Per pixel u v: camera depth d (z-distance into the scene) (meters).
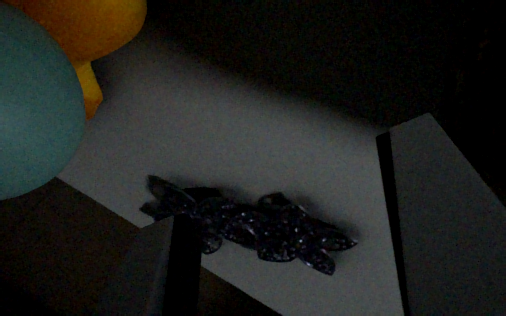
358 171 0.306
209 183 0.342
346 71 0.270
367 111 0.281
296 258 0.364
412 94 0.268
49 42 0.214
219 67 0.287
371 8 0.247
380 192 0.311
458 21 0.241
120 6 0.247
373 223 0.327
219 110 0.304
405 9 0.243
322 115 0.289
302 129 0.298
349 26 0.255
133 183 0.359
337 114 0.286
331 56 0.267
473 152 0.175
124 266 0.101
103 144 0.344
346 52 0.263
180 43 0.284
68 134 0.214
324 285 0.374
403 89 0.268
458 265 0.071
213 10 0.268
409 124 0.093
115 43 0.260
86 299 2.213
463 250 0.073
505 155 0.164
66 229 1.954
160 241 0.102
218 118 0.308
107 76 0.310
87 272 2.090
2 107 0.197
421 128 0.091
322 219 0.336
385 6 0.245
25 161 0.206
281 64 0.277
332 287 0.373
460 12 0.238
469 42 0.178
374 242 0.337
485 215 0.075
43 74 0.206
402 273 0.079
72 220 1.912
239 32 0.271
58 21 0.241
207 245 0.366
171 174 0.345
